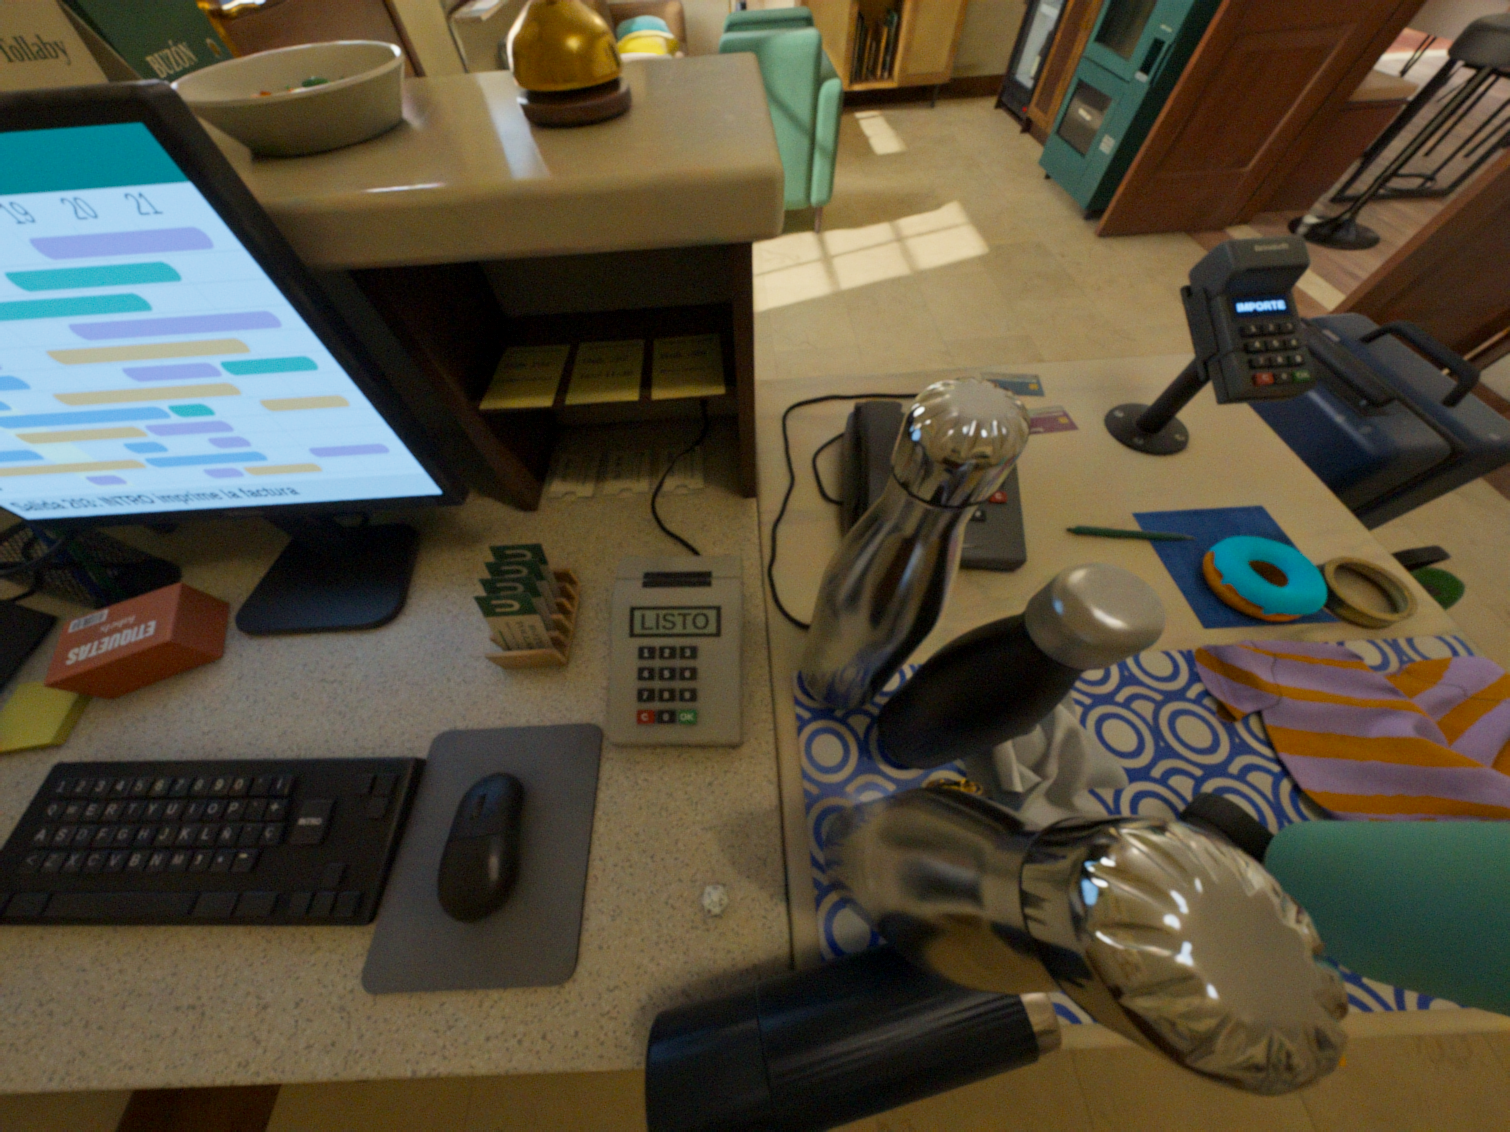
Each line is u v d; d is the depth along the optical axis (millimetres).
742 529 528
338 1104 837
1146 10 2231
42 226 241
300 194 266
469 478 591
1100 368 650
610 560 513
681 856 361
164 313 278
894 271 2292
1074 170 2468
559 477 578
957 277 2236
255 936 346
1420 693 384
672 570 414
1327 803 356
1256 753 378
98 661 418
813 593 480
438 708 433
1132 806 362
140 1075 309
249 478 385
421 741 417
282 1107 839
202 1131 827
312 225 274
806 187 2315
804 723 407
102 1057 314
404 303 348
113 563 469
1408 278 1344
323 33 1309
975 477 157
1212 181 2176
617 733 386
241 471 379
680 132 293
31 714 437
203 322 283
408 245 285
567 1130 808
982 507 482
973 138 3179
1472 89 1835
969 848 145
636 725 386
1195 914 81
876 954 285
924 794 199
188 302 273
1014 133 3194
